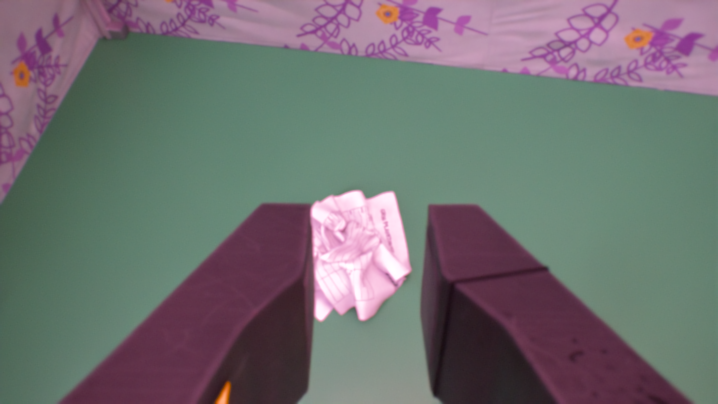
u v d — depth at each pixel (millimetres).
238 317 82
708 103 710
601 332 79
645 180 659
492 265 92
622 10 644
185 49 808
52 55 743
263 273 90
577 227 633
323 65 777
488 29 704
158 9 787
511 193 660
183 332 79
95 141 733
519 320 81
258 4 744
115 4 795
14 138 700
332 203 637
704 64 681
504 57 735
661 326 573
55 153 727
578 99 724
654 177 660
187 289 86
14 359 592
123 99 767
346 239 611
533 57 725
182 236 655
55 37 744
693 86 711
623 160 674
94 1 778
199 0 759
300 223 101
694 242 617
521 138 698
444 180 674
